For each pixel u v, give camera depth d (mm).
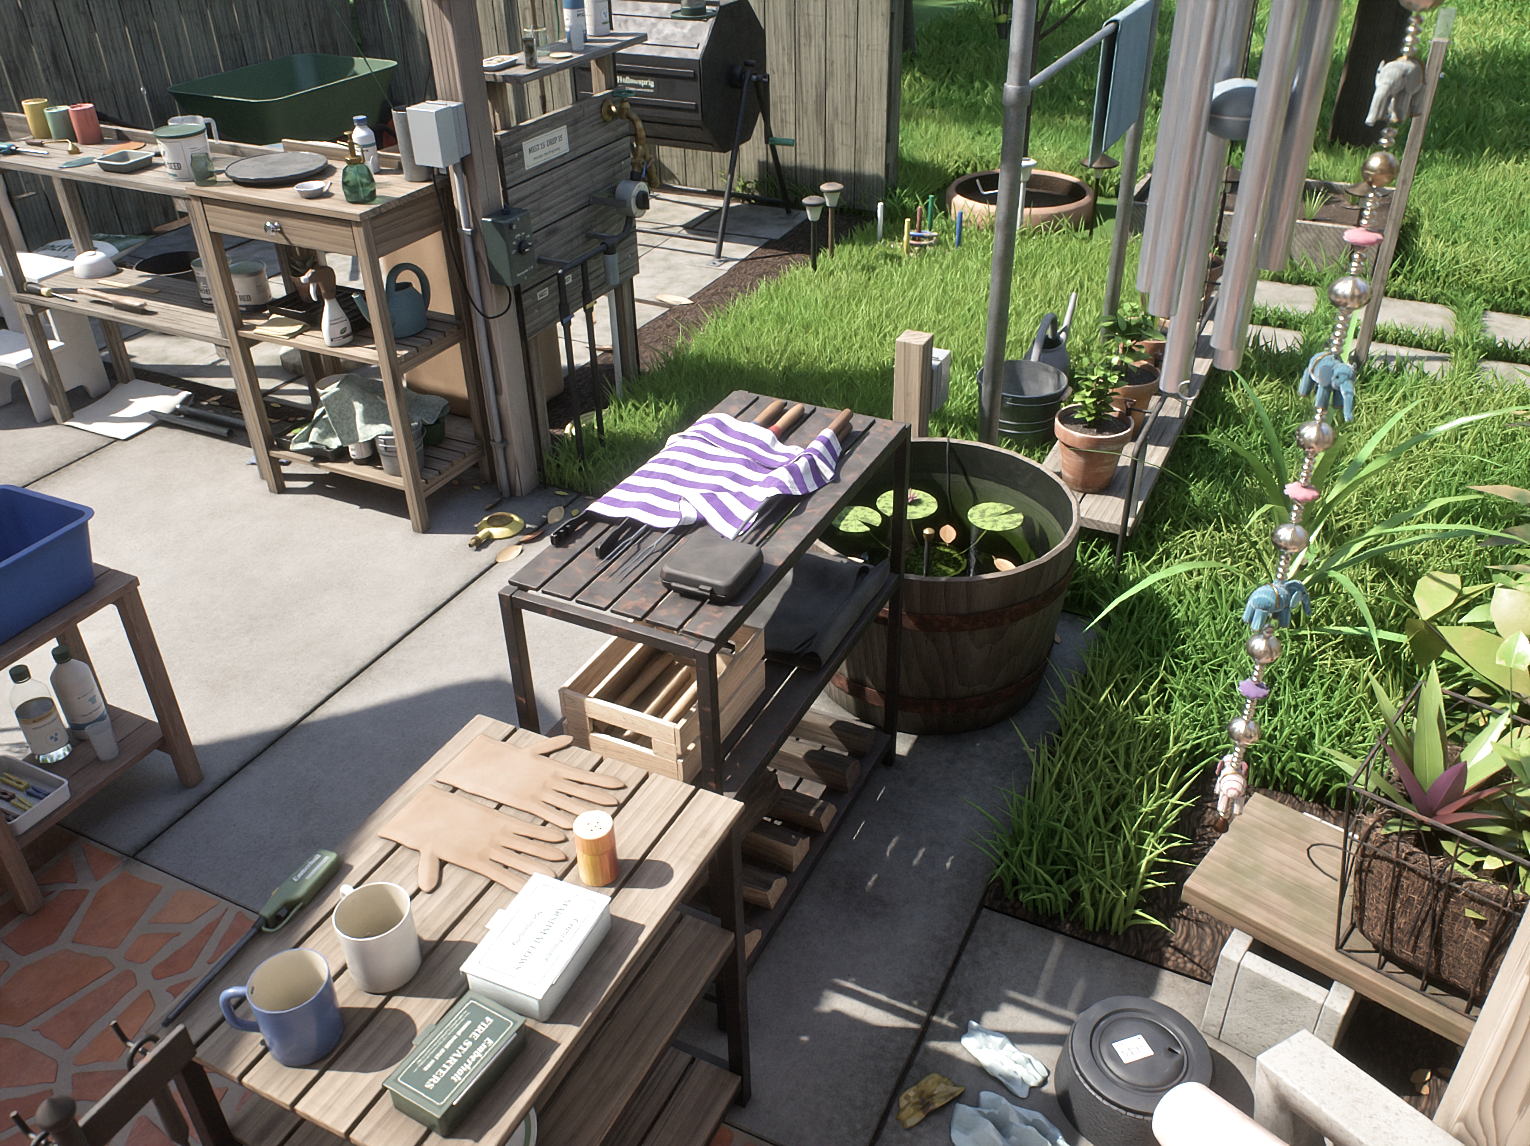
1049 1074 2001
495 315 3298
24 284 3780
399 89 6505
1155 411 2998
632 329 3985
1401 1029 2060
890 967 2183
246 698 2841
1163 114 1222
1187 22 1169
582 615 1730
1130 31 3465
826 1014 2104
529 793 1654
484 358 3357
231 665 2946
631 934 1463
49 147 3626
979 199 5805
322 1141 1488
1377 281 3789
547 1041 1343
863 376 3941
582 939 1401
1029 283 4804
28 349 3999
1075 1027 1958
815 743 2545
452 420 4010
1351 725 2621
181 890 2360
